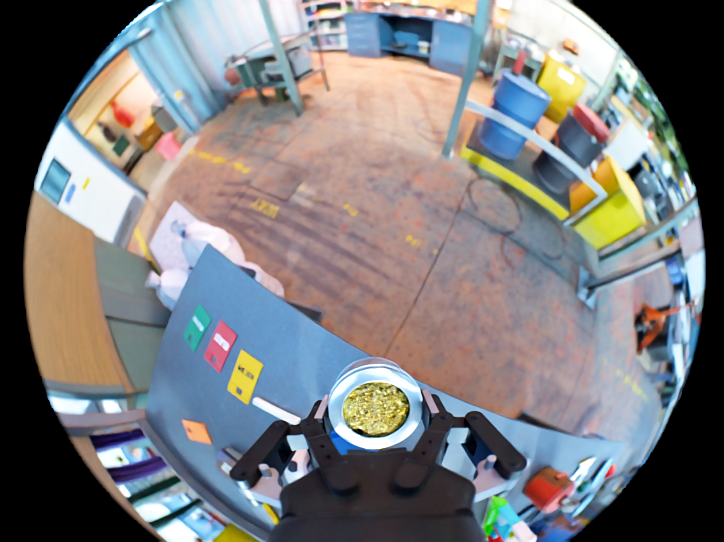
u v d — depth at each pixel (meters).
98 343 0.286
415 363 1.026
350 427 0.121
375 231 1.251
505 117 0.842
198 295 0.343
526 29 0.720
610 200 0.689
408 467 0.059
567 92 1.022
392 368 0.133
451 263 1.164
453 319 1.075
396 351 1.053
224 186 1.490
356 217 1.287
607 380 0.748
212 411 0.275
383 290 1.149
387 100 1.671
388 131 1.511
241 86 1.680
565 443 0.189
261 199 1.396
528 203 1.247
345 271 1.194
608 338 0.863
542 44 0.775
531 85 0.686
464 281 1.129
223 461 0.212
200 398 0.282
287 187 1.398
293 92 1.392
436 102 1.640
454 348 1.030
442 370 1.002
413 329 1.079
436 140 1.455
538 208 1.231
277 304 0.328
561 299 1.029
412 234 1.230
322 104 1.722
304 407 0.278
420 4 1.135
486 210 1.247
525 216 1.218
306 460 0.214
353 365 0.155
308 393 0.284
